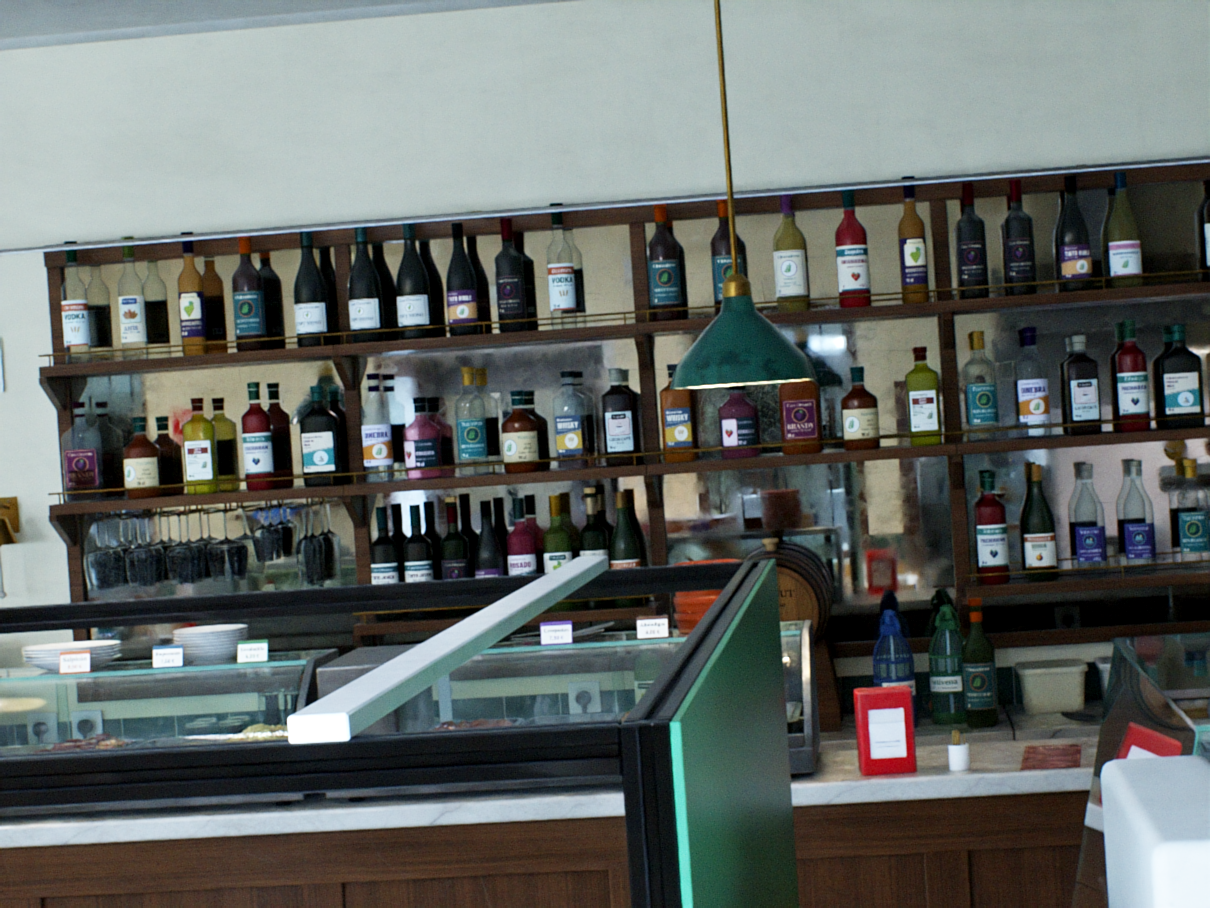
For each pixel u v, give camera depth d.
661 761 1.547
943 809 4.894
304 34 7.164
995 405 6.854
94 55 7.223
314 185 7.171
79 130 7.232
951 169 6.999
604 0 7.081
